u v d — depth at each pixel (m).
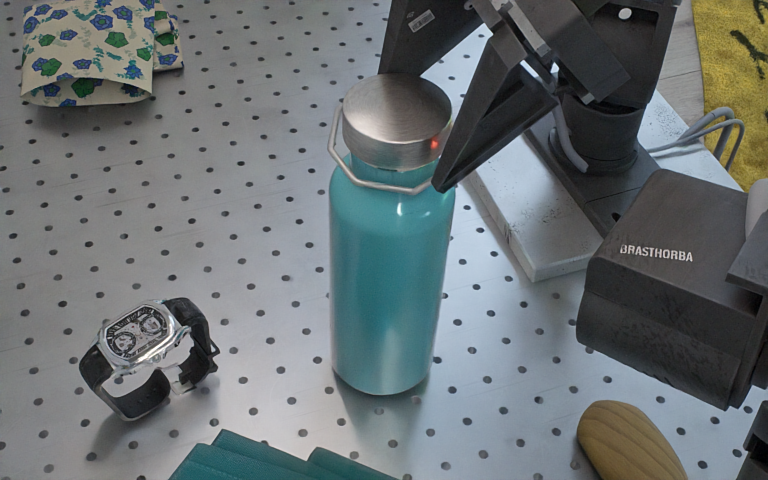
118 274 0.682
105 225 0.713
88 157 0.761
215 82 0.829
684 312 0.314
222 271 0.687
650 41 0.629
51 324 0.651
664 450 0.579
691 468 0.595
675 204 0.337
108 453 0.587
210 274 0.685
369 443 0.598
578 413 0.618
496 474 0.587
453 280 0.689
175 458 0.587
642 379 0.638
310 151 0.775
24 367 0.627
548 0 0.391
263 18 0.894
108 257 0.692
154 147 0.771
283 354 0.641
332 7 0.909
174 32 0.870
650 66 0.632
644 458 0.572
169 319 0.563
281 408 0.613
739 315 0.300
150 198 0.733
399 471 0.586
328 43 0.872
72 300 0.665
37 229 0.708
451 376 0.634
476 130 0.451
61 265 0.686
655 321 0.325
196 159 0.764
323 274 0.689
